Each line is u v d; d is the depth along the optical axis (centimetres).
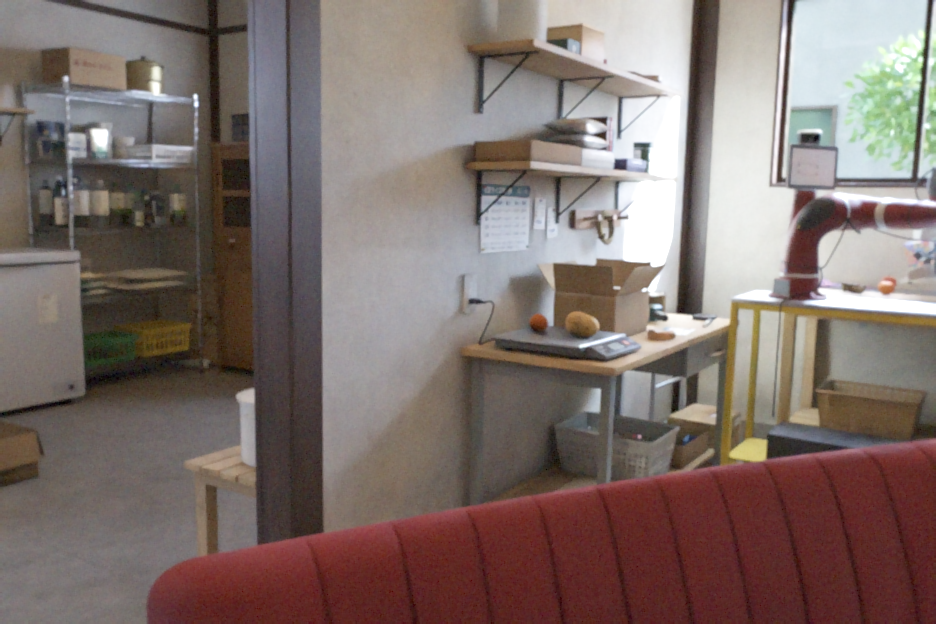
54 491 327.2
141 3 542.0
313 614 80.9
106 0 521.6
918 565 116.4
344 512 213.4
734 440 364.5
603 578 98.4
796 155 296.9
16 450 333.4
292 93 184.7
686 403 423.8
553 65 259.4
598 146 276.9
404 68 217.5
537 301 290.2
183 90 574.8
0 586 247.1
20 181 487.0
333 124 197.2
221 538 285.0
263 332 196.0
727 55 395.4
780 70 382.8
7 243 484.0
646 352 248.5
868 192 368.4
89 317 531.3
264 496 201.8
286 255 189.3
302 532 200.2
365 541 87.8
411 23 218.3
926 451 124.5
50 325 447.8
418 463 238.9
